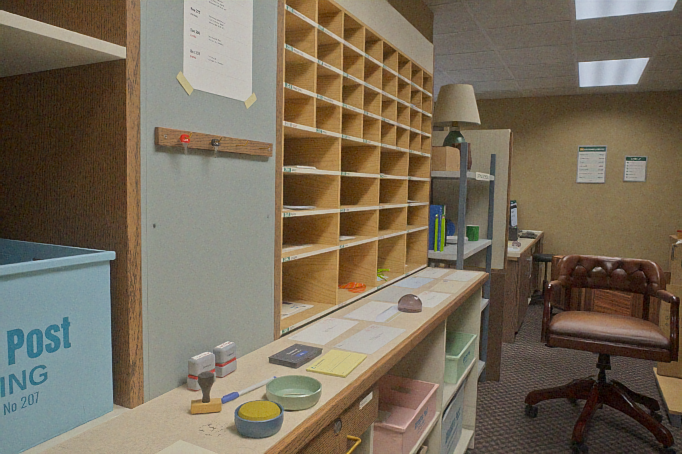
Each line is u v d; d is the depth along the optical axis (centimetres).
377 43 181.7
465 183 242.6
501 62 457.8
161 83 89.3
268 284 123.6
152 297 90.1
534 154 625.6
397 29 194.4
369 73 183.8
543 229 626.4
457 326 243.7
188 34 94.4
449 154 257.2
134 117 84.3
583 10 316.7
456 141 298.5
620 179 584.6
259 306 120.6
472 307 239.8
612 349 232.6
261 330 121.9
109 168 85.4
